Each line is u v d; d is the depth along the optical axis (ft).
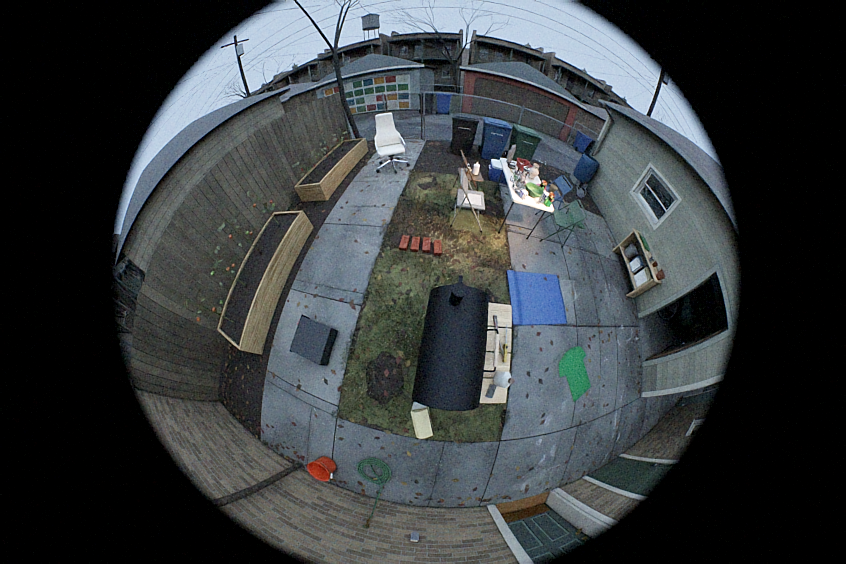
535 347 5.790
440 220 8.649
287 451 3.370
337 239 8.139
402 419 4.716
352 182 10.473
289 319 6.212
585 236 8.594
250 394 4.326
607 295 6.674
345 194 9.850
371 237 8.152
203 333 3.714
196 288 3.512
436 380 2.727
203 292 3.946
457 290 2.887
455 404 2.475
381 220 8.657
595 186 10.304
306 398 4.771
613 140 6.322
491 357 3.480
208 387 3.093
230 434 2.164
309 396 4.828
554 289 6.904
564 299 6.674
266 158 6.167
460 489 3.167
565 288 6.928
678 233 2.643
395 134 9.481
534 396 4.893
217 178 3.574
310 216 9.069
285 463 2.849
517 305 6.512
